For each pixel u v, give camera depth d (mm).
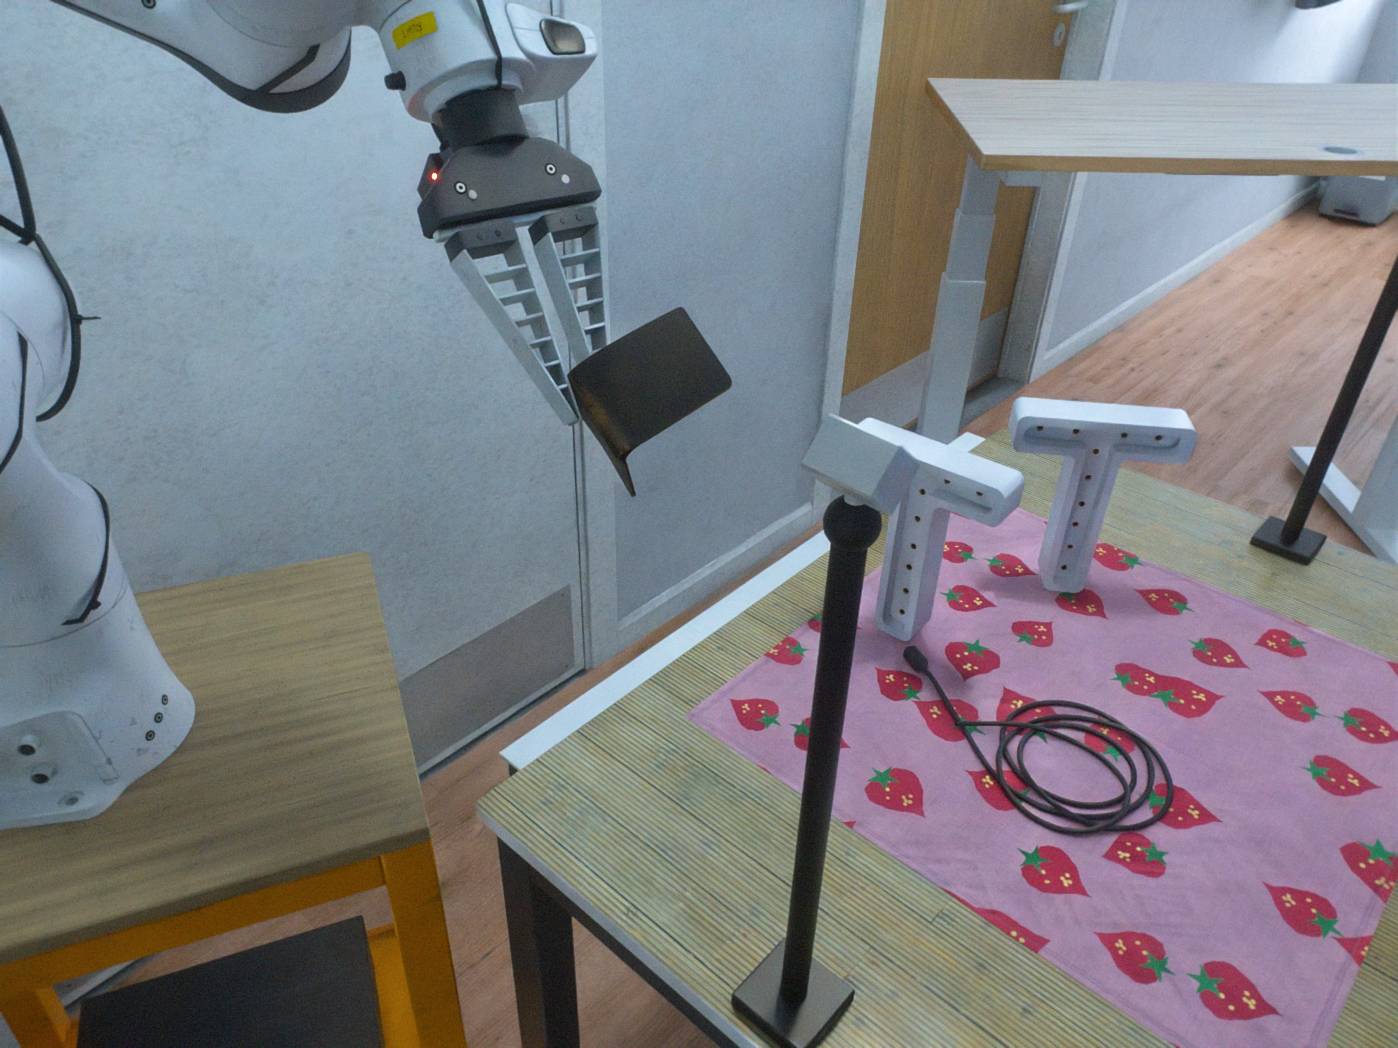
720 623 1042
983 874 795
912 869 798
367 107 1247
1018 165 1731
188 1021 1174
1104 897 781
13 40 974
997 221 2768
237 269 1208
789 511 2387
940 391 2266
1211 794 867
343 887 797
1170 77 3023
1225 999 717
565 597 1892
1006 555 1144
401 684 1669
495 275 663
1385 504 2399
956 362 2227
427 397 1481
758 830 825
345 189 1267
